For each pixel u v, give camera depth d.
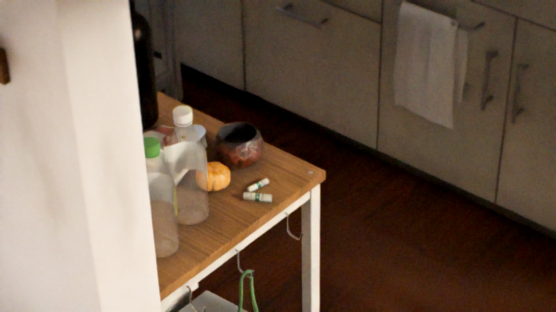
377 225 3.599
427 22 3.261
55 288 1.987
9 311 2.140
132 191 1.863
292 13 3.593
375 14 3.442
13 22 1.674
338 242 3.549
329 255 3.510
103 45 1.686
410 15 3.283
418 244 3.533
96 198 1.808
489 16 3.192
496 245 3.520
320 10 3.570
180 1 3.943
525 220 3.568
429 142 3.559
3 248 2.033
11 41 1.701
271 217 2.237
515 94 3.210
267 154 2.351
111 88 1.734
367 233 3.575
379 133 3.672
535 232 3.557
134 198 1.873
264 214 2.221
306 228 2.377
